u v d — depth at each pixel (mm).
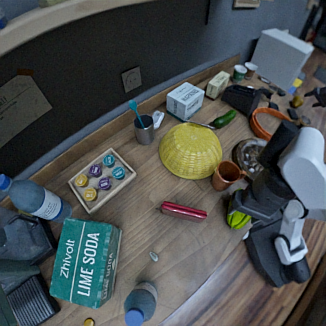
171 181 539
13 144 370
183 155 509
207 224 465
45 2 152
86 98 460
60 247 328
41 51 282
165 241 445
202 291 1041
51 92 368
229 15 587
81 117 493
